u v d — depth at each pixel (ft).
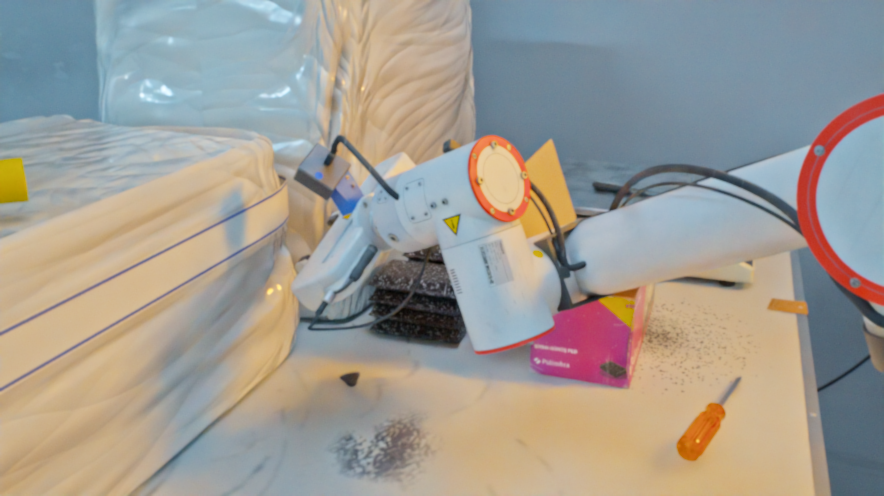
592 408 3.032
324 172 2.751
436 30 4.295
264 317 3.123
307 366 3.340
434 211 2.500
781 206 1.721
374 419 2.967
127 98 3.635
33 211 2.290
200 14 3.402
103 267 2.314
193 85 3.511
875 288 1.468
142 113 3.628
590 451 2.776
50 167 2.748
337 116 3.406
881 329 1.526
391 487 2.596
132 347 2.454
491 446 2.805
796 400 3.078
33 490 2.164
